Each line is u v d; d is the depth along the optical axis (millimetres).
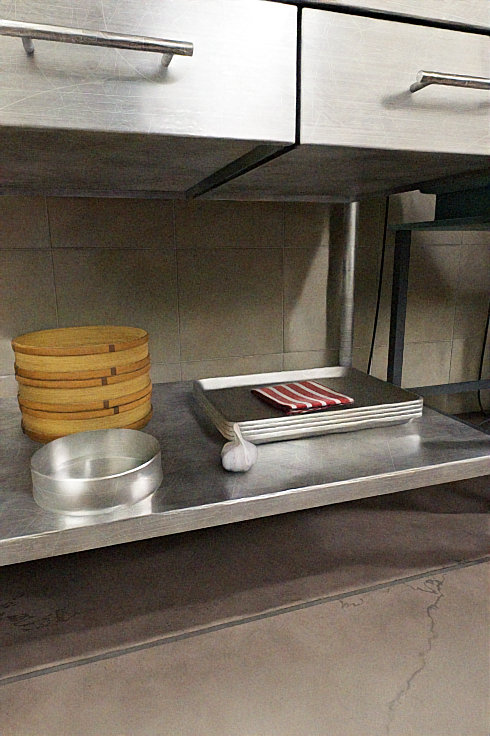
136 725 568
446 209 1161
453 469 760
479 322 1576
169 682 624
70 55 458
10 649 680
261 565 855
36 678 633
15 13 438
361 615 735
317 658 659
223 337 1313
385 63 556
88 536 595
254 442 826
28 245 1117
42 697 605
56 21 449
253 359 1355
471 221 1007
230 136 520
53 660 660
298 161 716
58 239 1134
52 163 709
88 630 712
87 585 809
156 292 1231
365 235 1380
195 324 1281
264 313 1335
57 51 454
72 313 1179
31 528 586
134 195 1055
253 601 767
